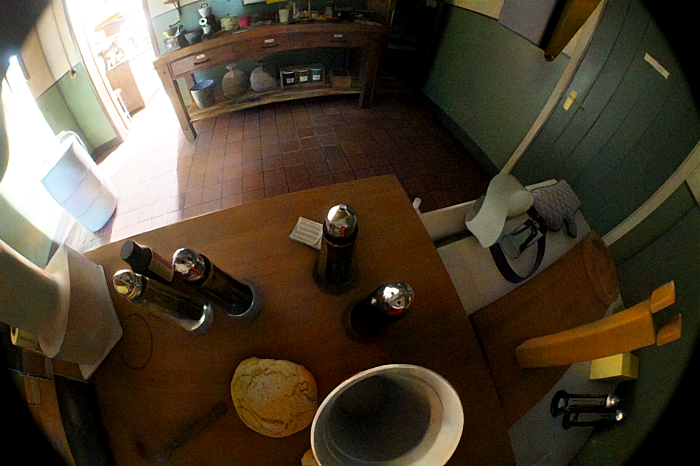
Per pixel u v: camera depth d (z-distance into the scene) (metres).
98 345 0.117
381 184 0.301
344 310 0.208
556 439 0.112
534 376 0.174
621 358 0.112
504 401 0.162
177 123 1.830
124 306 0.168
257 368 0.158
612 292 0.235
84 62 0.654
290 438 0.132
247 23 1.226
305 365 0.175
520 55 0.941
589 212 0.829
